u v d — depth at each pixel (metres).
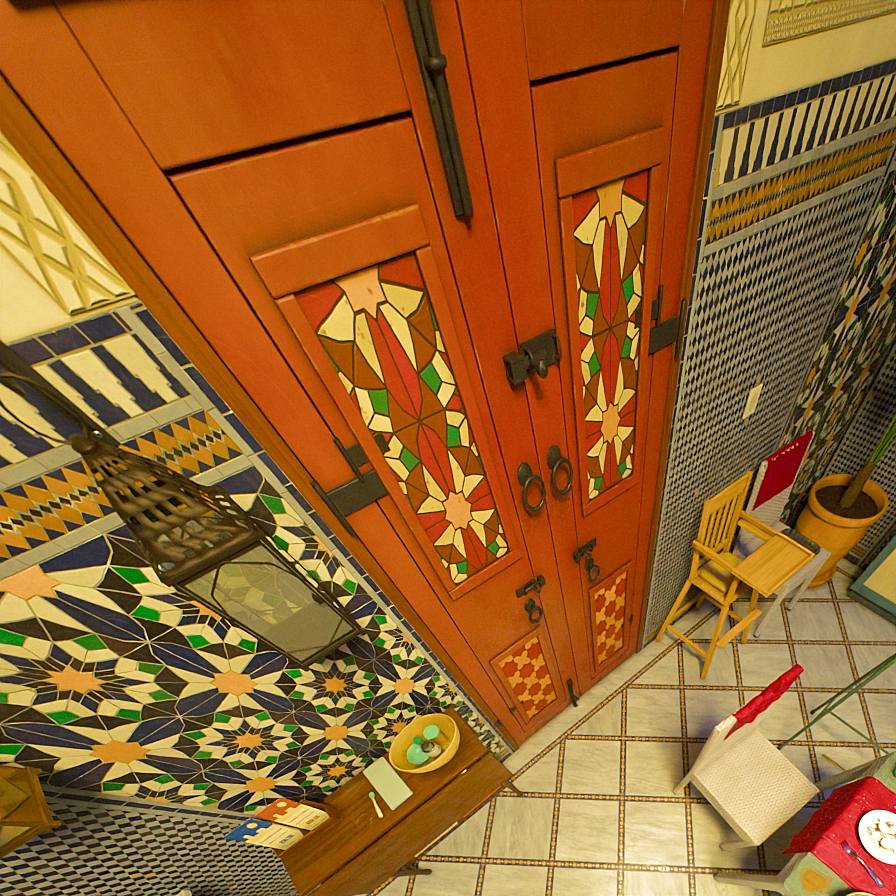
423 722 1.203
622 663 2.254
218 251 0.426
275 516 0.623
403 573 0.860
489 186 0.536
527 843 1.843
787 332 1.175
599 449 0.996
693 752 2.004
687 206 0.729
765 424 1.462
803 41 0.667
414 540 0.824
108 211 0.372
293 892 1.490
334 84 0.404
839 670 2.178
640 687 2.182
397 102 0.438
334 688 0.944
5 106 0.312
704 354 1.008
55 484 0.456
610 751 2.025
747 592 2.445
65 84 0.323
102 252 0.380
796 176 0.833
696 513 1.579
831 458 2.206
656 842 1.821
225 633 0.693
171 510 0.440
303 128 0.410
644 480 1.210
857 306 1.333
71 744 0.650
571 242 0.636
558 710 2.069
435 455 0.731
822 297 1.173
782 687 1.159
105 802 0.757
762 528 1.619
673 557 1.717
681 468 1.290
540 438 0.859
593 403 0.888
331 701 0.966
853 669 2.178
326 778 1.157
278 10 0.360
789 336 1.195
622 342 0.832
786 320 1.134
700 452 1.301
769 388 1.316
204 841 1.001
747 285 0.947
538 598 1.262
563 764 2.004
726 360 1.079
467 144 0.494
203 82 0.360
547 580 1.228
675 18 0.543
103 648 0.591
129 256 0.390
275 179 0.420
